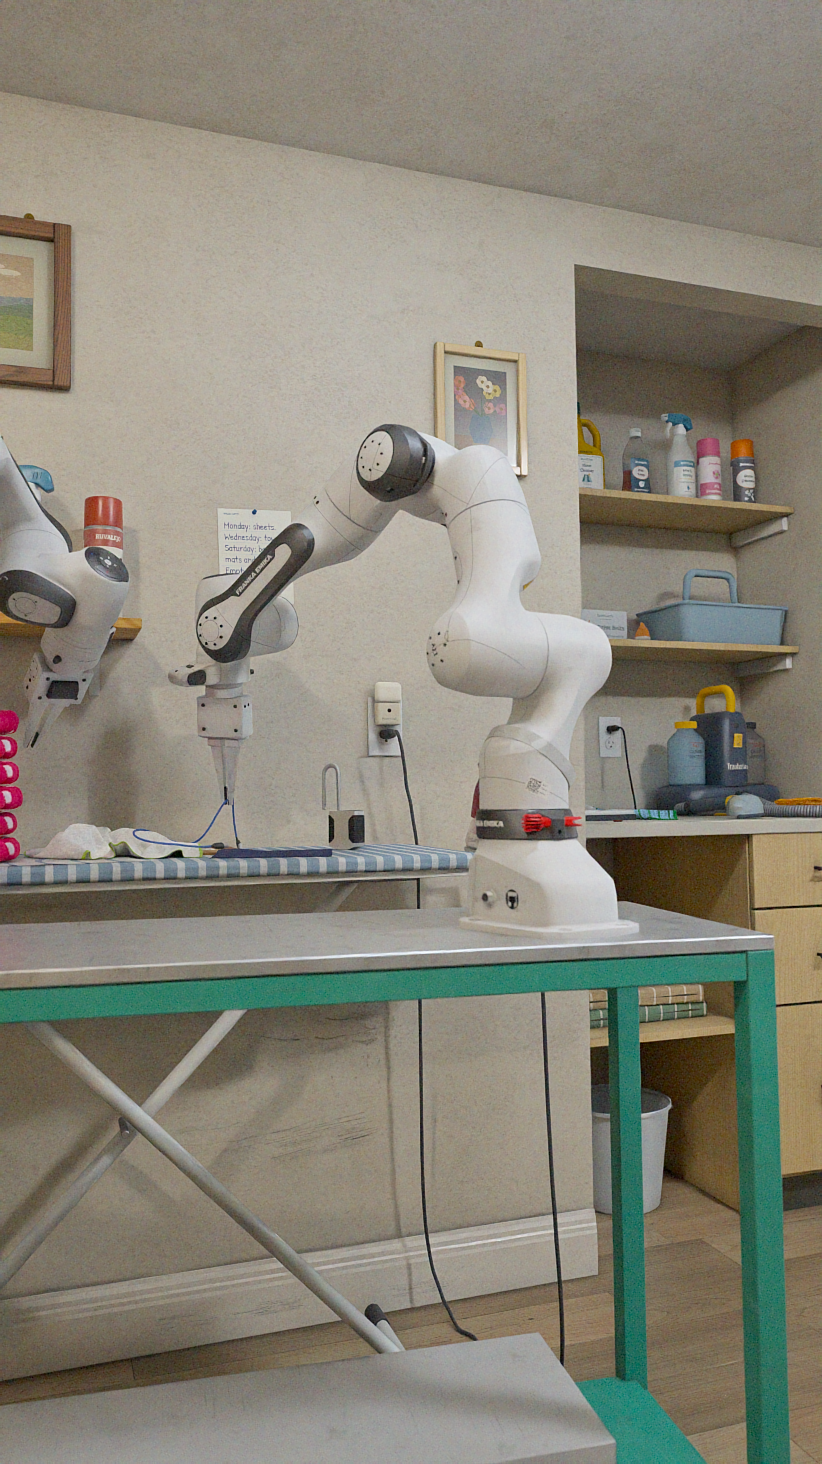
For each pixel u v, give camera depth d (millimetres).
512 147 2122
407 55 1853
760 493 3129
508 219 2262
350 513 1564
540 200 2290
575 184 2255
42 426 1923
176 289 2019
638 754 3082
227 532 2020
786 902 2461
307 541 1570
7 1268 1620
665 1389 1745
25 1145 1839
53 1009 1013
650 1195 2469
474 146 2118
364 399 2129
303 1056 2006
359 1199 2024
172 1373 1809
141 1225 1892
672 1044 2737
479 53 1850
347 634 2087
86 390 1953
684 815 2876
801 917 2472
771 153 2152
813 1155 2442
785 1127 2422
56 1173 1852
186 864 1554
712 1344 1884
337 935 1230
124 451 1968
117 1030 1900
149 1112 1700
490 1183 2112
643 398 3164
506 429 2221
